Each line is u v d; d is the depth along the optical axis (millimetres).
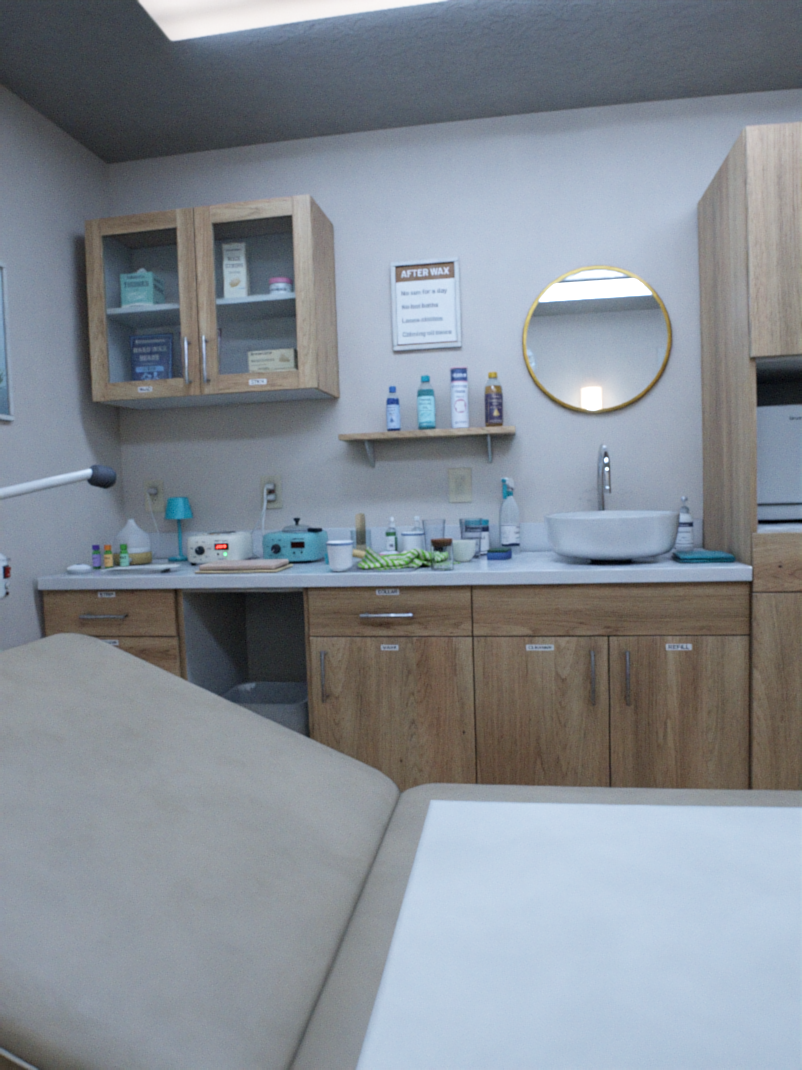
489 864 906
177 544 2827
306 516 2755
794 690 1967
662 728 2050
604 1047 597
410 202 2615
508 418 2611
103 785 859
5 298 2192
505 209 2563
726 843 930
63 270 2508
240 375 2446
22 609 2268
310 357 2404
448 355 2630
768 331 1917
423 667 2149
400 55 2152
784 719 1976
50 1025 545
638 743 2064
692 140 2448
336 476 2726
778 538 1948
